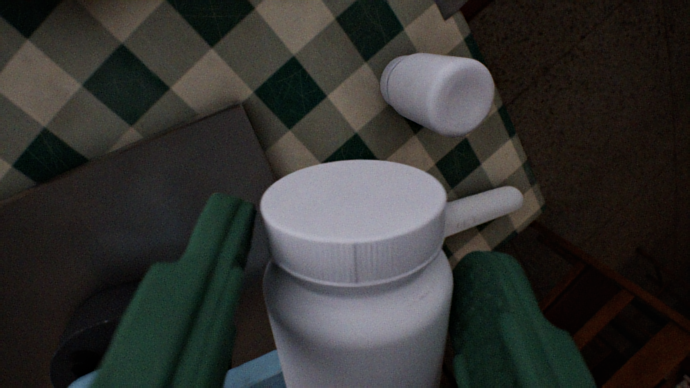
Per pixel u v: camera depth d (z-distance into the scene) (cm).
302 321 7.6
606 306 98.4
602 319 97.0
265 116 27.7
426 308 7.7
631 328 280.6
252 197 28.5
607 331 262.3
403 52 28.7
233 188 27.7
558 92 131.7
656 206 198.2
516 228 43.9
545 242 164.8
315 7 25.1
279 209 7.9
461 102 22.1
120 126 24.6
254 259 31.4
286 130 28.7
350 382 7.8
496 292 8.1
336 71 27.8
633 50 134.5
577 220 175.0
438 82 21.0
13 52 20.3
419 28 28.2
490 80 21.9
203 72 24.8
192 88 25.0
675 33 138.2
